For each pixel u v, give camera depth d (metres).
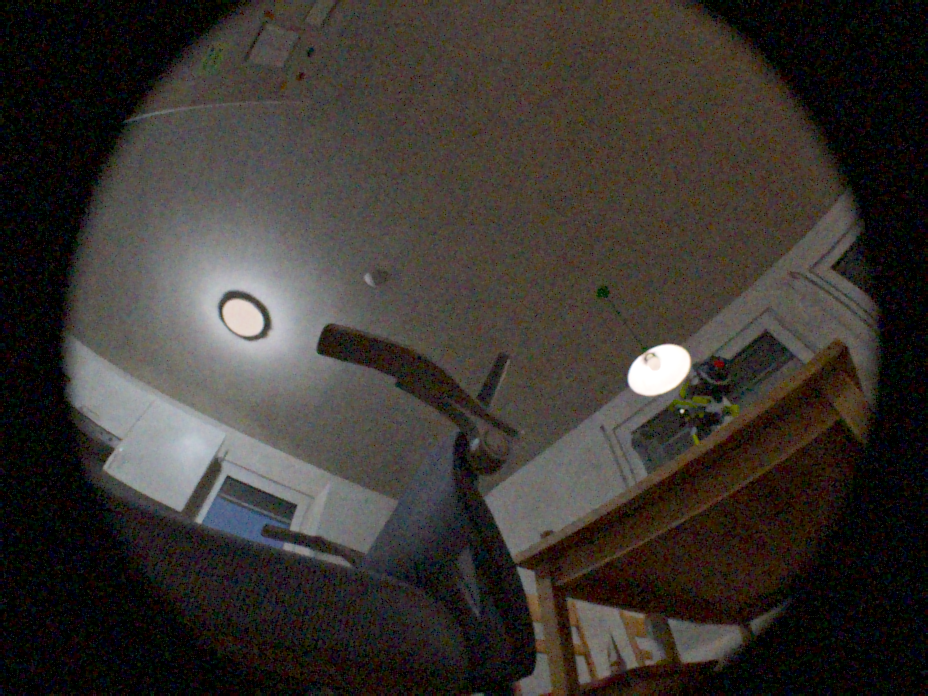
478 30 1.558
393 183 1.960
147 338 2.490
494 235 2.139
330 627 0.222
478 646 0.417
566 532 0.792
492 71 1.663
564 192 2.005
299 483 3.132
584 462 2.821
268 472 3.010
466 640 0.437
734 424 0.610
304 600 0.228
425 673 0.241
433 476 0.754
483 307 2.414
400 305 2.393
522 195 2.012
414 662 0.237
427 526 0.541
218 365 2.647
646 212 2.071
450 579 0.465
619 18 1.515
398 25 1.535
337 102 1.718
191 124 1.714
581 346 2.614
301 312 2.405
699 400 0.917
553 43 1.591
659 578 0.968
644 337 2.581
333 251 2.171
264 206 2.000
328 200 1.999
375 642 0.229
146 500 2.028
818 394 0.544
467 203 2.032
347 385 2.779
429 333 2.523
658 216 2.084
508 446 0.443
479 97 1.730
